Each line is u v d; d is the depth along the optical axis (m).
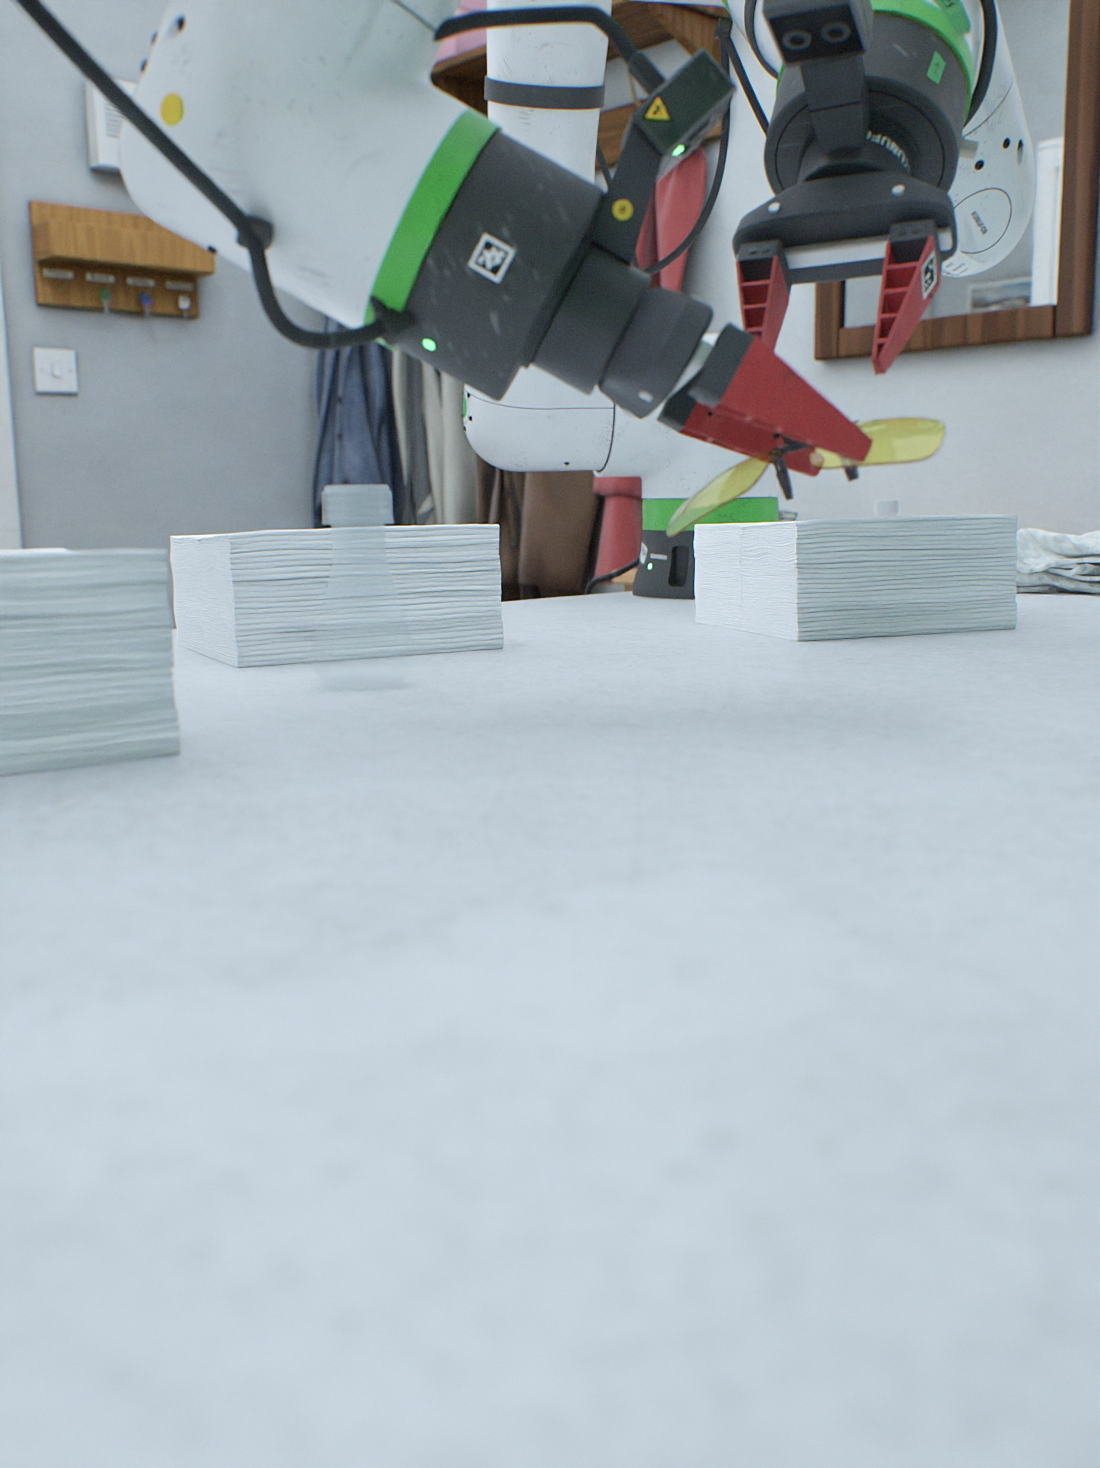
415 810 0.451
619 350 0.575
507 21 0.569
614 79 2.596
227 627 0.845
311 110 0.537
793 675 0.766
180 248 2.883
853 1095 0.234
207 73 0.534
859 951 0.307
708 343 0.555
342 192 0.543
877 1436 0.150
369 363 3.086
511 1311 0.174
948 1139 0.218
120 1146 0.219
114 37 2.835
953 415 2.170
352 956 0.309
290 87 0.534
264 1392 0.159
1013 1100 0.231
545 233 0.551
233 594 0.832
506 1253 0.187
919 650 0.875
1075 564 1.291
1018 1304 0.173
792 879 0.364
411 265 0.552
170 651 0.548
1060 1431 0.150
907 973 0.292
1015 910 0.335
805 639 0.938
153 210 0.575
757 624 0.989
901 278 0.654
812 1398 0.156
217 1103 0.235
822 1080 0.240
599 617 1.140
